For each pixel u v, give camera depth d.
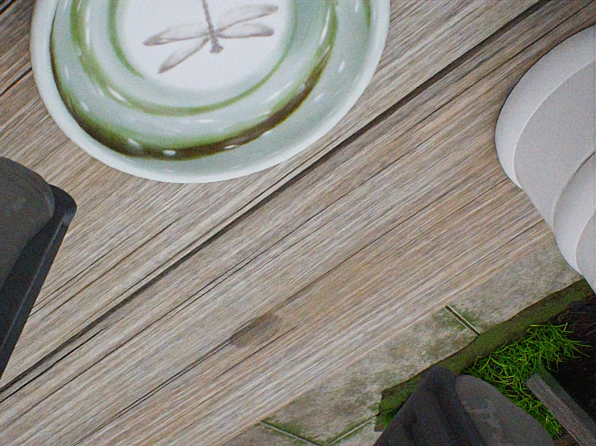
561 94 0.261
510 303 2.018
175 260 0.296
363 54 0.221
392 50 0.251
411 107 0.274
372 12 0.210
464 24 0.251
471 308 1.978
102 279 0.292
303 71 0.232
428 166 0.298
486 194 0.322
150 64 0.218
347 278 0.337
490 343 2.150
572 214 0.251
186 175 0.233
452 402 0.071
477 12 0.249
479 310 1.998
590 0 0.259
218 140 0.238
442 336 2.047
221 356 0.354
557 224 0.262
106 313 0.315
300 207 0.294
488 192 0.321
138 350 0.332
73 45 0.201
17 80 0.219
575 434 2.183
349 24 0.219
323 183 0.288
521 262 1.884
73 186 0.254
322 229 0.307
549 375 2.295
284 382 0.388
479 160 0.304
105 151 0.217
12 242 0.053
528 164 0.274
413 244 0.333
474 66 0.267
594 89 0.254
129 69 0.216
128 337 0.323
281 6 0.216
